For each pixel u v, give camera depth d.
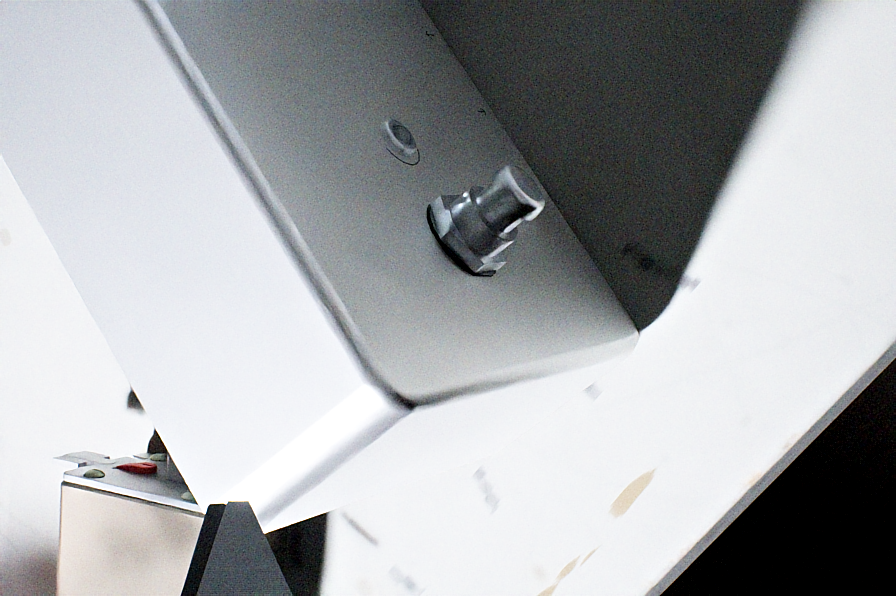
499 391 0.250
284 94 0.251
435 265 0.253
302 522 0.349
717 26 0.292
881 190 0.278
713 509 0.299
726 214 0.293
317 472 0.231
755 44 0.288
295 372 0.227
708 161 0.294
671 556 0.304
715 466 0.298
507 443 0.310
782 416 0.290
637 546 0.307
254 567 0.138
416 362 0.230
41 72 0.248
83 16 0.243
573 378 0.282
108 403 0.376
